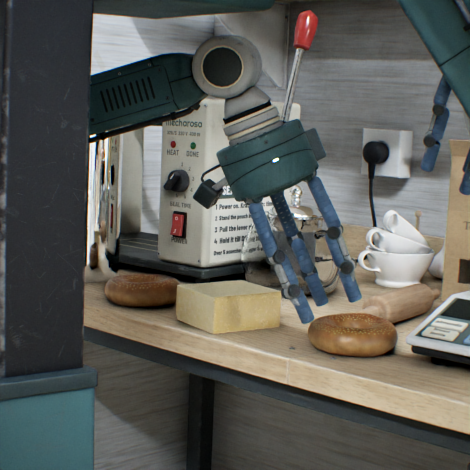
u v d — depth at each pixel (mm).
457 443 990
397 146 1767
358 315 1188
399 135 1762
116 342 1350
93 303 1359
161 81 1097
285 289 1114
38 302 922
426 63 1754
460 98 818
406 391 1000
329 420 1963
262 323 1247
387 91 1817
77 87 917
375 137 1798
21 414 910
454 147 1446
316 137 1147
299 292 1113
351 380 1048
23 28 875
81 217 939
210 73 1076
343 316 1186
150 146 2028
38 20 883
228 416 2157
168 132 1544
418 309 1334
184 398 2188
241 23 1879
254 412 2103
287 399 1145
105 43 1911
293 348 1152
